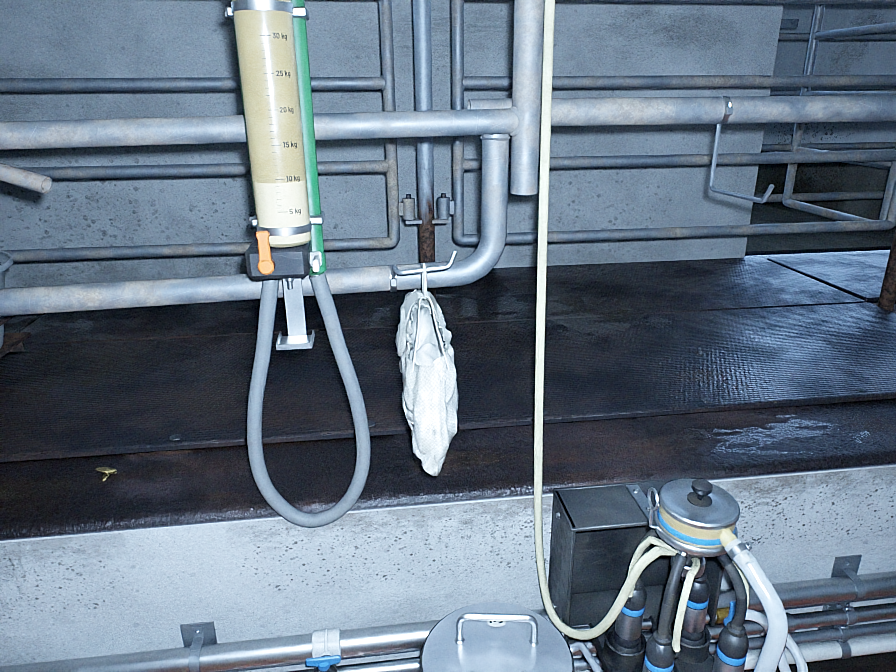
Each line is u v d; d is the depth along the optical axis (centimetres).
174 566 123.3
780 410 157.1
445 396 98.6
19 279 255.2
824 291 242.1
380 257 271.3
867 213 377.5
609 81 186.4
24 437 143.5
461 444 143.0
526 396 161.1
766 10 257.2
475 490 127.4
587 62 255.1
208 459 137.9
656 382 168.3
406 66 246.8
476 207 269.3
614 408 154.7
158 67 235.9
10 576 119.4
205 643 129.8
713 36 258.0
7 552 117.6
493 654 106.3
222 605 127.9
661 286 249.5
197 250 187.6
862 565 147.4
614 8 249.5
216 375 174.1
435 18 242.4
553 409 154.5
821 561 145.2
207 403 158.6
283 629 131.9
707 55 260.3
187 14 231.3
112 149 243.3
